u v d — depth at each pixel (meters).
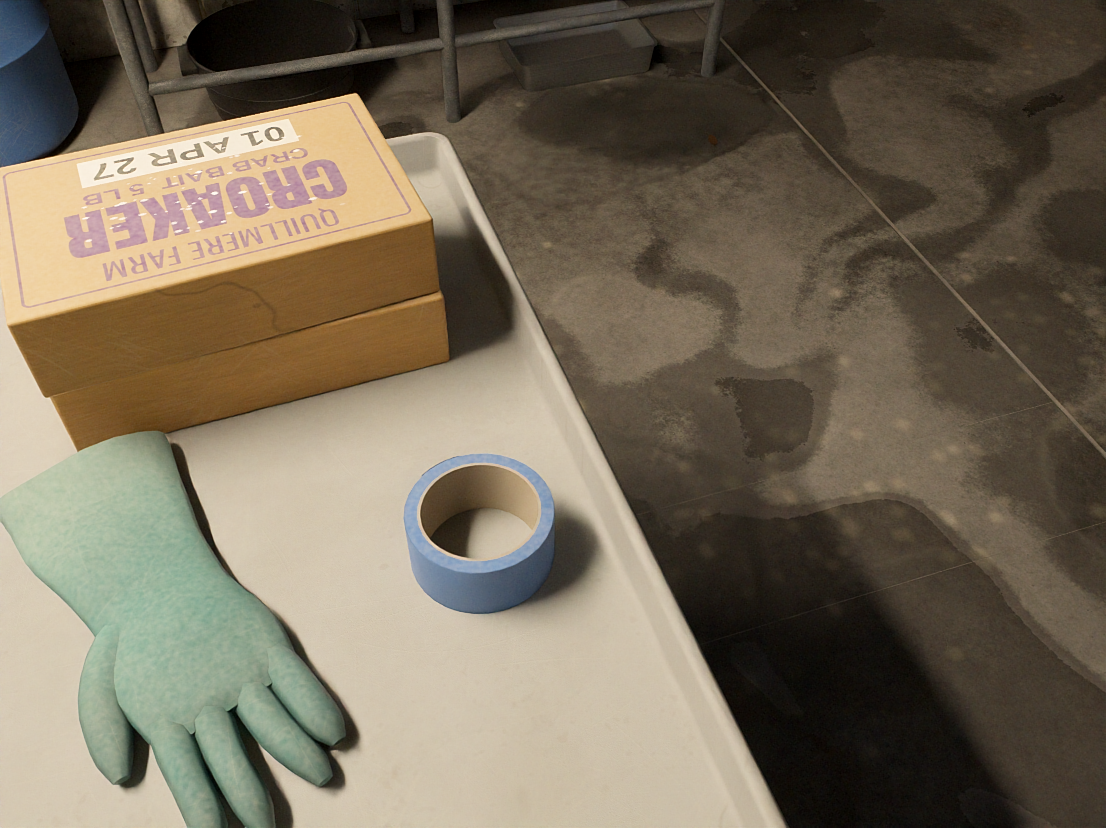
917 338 2.044
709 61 2.688
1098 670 1.554
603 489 0.714
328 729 0.613
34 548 0.699
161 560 0.689
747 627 1.601
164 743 0.600
